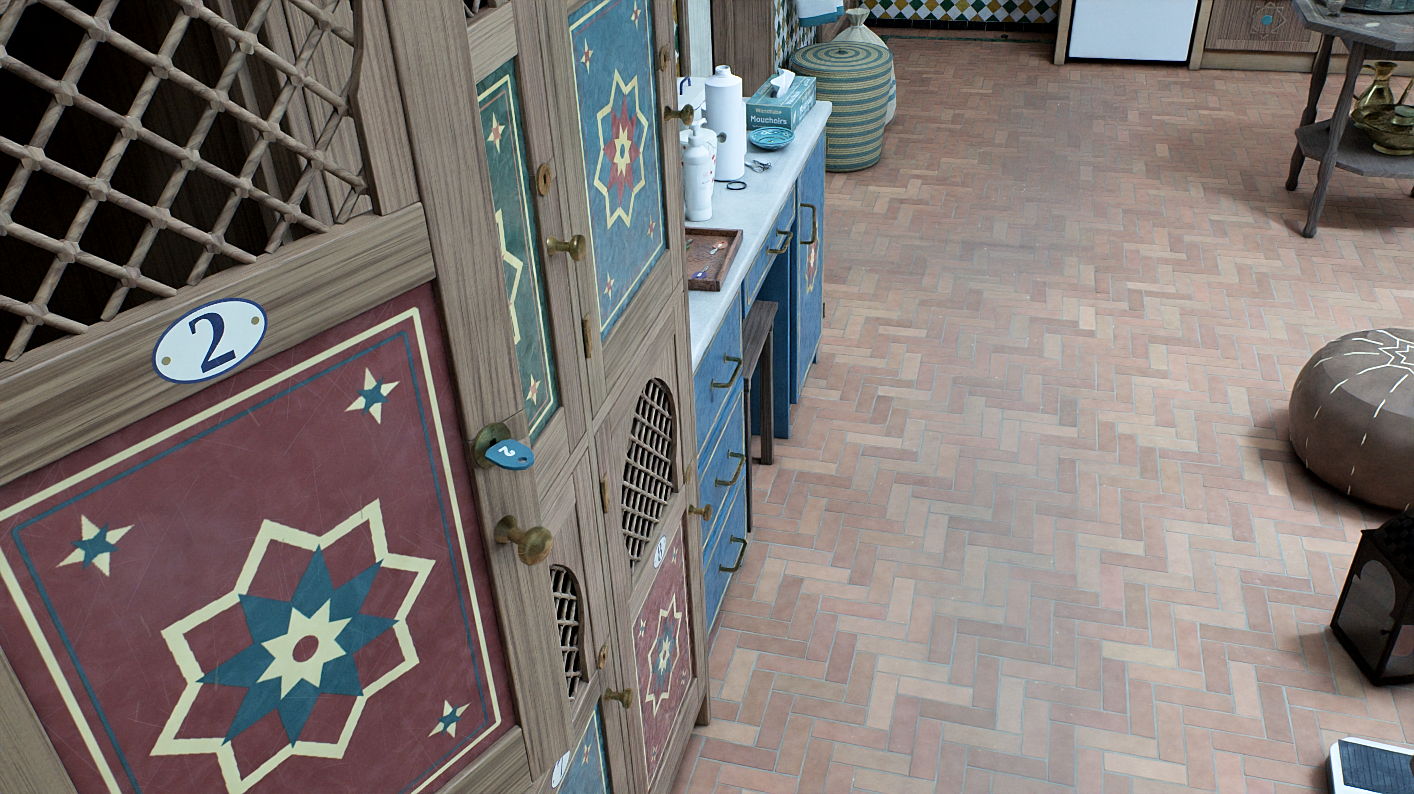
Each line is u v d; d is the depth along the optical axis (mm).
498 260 729
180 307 572
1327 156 3798
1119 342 3435
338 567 717
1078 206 4267
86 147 822
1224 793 2089
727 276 2162
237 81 742
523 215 1156
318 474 681
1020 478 2900
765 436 2945
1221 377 3251
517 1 1072
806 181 2810
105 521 584
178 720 660
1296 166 4245
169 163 809
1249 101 5134
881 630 2473
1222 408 3120
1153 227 4088
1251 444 2977
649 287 1570
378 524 732
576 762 1517
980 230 4131
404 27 619
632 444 1633
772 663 2407
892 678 2356
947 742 2215
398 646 783
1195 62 5503
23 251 896
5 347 963
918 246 4043
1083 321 3549
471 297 721
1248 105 5088
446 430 751
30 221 876
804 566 2656
